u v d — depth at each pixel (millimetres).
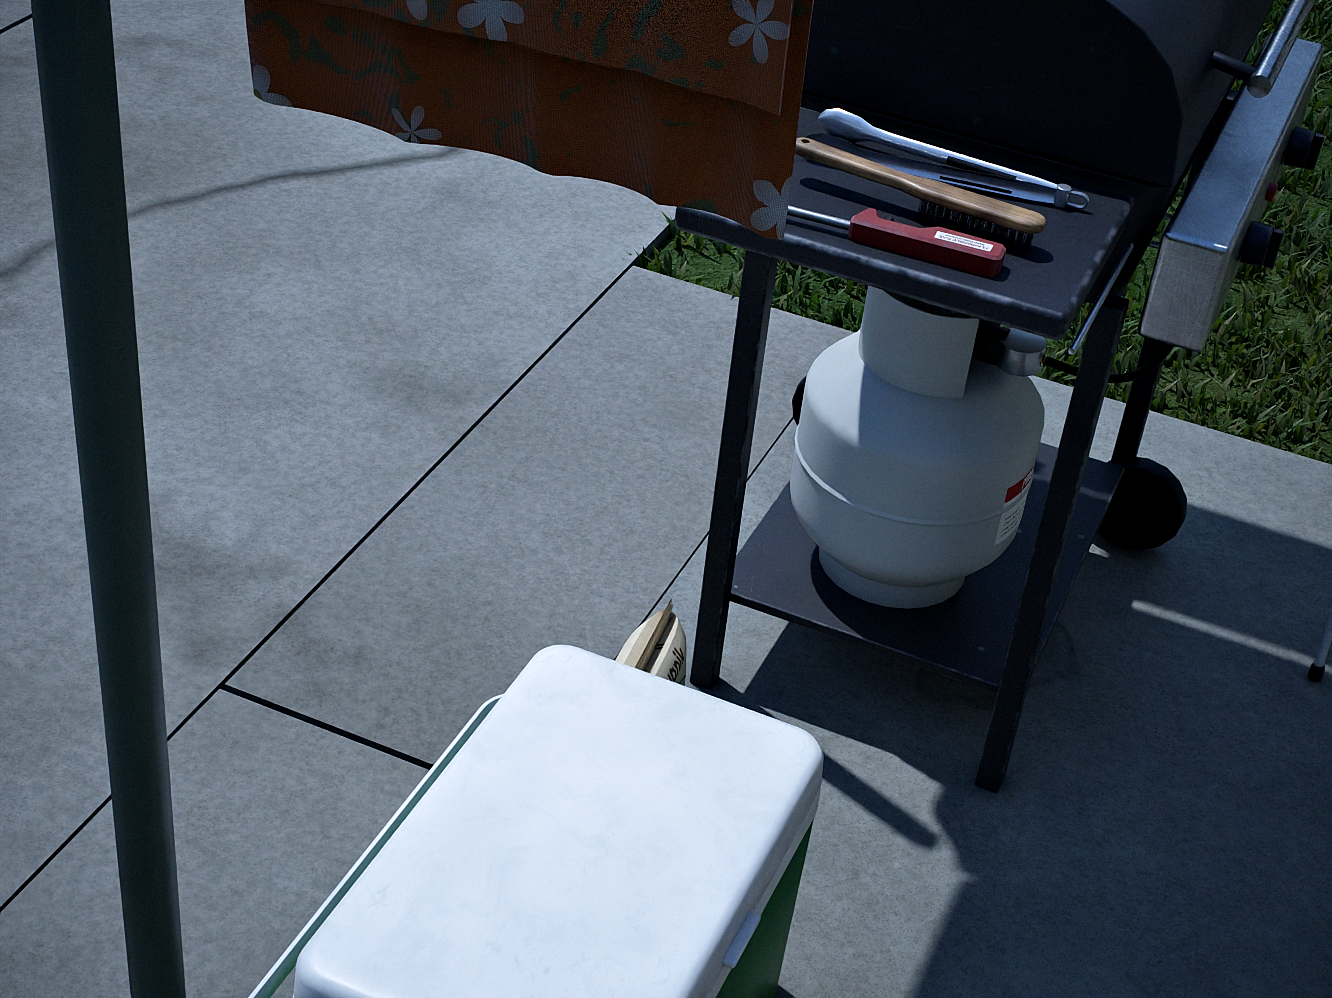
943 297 1920
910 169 2073
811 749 2075
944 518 2498
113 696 1416
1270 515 3151
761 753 2063
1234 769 2673
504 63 1059
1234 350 3606
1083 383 2233
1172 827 2575
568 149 1068
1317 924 2464
